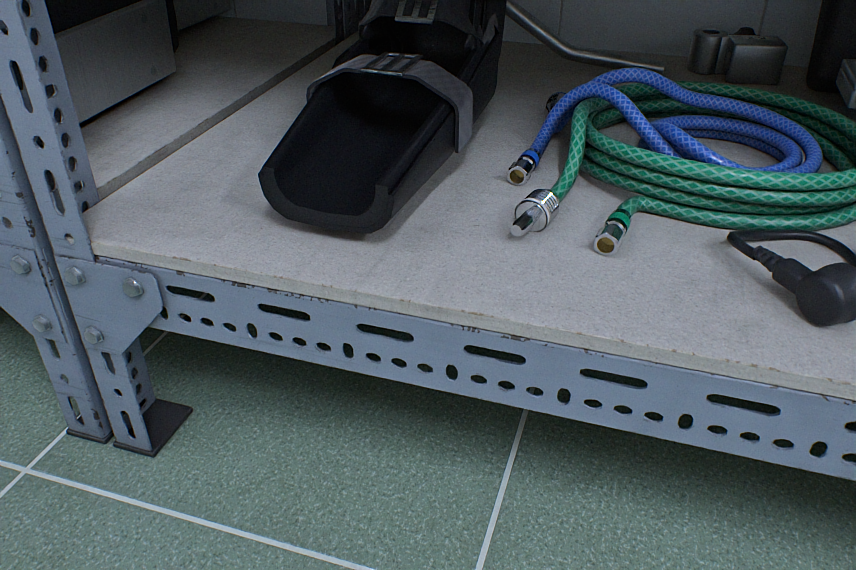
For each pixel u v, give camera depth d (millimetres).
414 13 611
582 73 844
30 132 482
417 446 653
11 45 448
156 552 561
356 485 616
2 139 496
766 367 407
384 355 493
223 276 500
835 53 730
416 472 628
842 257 504
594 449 650
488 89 654
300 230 536
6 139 499
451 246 517
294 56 901
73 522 584
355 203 516
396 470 630
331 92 595
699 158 558
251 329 797
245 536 574
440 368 483
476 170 623
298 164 539
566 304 457
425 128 531
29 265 553
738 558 556
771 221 526
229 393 711
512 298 463
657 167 529
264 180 509
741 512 592
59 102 520
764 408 693
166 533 575
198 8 976
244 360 753
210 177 612
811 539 571
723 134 671
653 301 460
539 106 753
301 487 614
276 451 648
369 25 644
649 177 540
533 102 763
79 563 553
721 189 516
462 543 568
